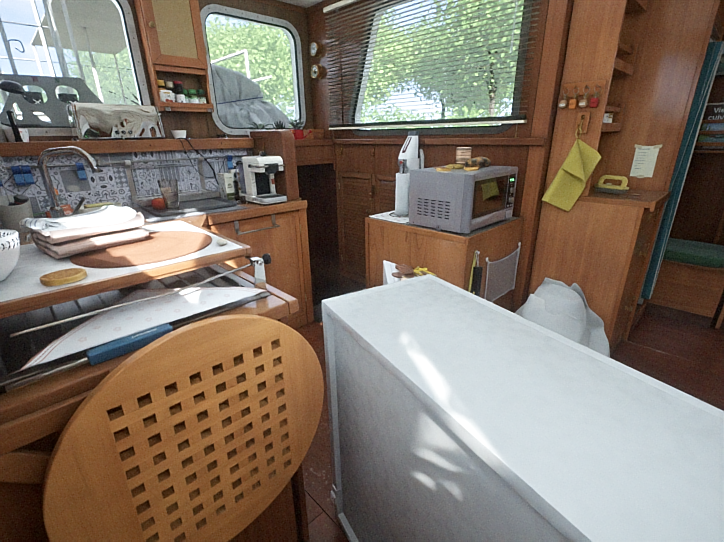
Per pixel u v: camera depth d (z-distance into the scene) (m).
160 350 0.575
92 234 0.808
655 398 0.556
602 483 0.423
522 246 1.946
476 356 0.668
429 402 0.572
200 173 2.175
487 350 0.686
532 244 1.928
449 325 0.778
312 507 1.199
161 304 0.737
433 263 1.707
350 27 2.393
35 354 0.573
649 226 1.815
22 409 0.524
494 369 0.631
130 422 0.570
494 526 0.518
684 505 0.397
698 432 0.492
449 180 1.563
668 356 1.966
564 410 0.535
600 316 1.815
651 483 0.422
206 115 2.338
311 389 0.838
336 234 3.058
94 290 0.654
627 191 1.745
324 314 0.909
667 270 2.319
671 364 1.899
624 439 0.483
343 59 2.507
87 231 0.792
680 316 2.327
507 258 1.860
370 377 0.785
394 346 0.704
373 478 0.879
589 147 1.636
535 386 0.587
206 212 1.795
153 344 0.573
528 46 1.683
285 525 1.021
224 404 0.698
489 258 1.733
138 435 0.583
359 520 1.028
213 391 0.660
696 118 1.912
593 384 0.589
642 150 1.851
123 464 0.578
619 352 2.009
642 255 1.884
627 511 0.392
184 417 0.632
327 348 0.937
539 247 1.942
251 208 1.896
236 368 0.682
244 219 1.888
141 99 2.074
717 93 2.295
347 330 0.801
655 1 1.681
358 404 0.873
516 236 1.897
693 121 1.915
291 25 2.585
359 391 0.852
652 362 1.918
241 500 0.770
